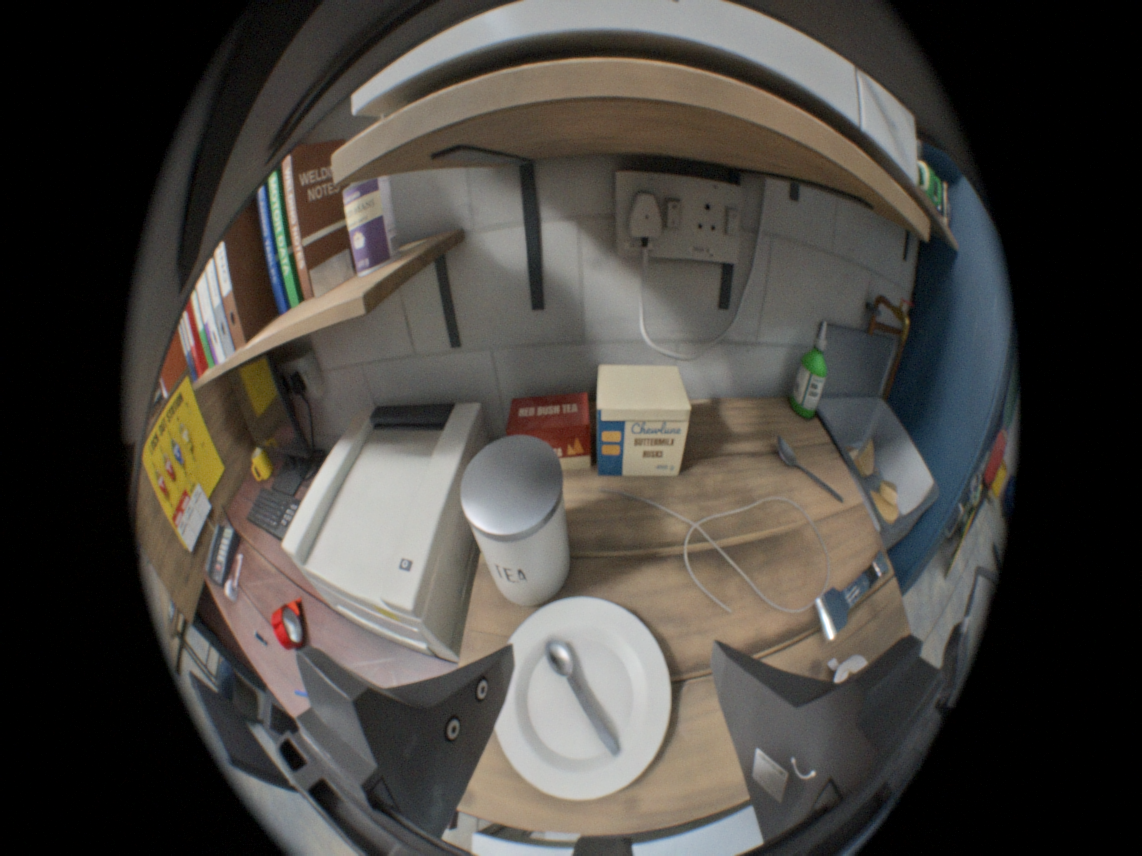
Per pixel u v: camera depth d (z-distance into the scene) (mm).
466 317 566
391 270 288
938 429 291
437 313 562
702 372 598
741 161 255
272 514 561
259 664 245
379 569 349
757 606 290
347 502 435
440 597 361
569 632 300
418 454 524
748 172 333
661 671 250
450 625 377
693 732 205
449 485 429
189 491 301
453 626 386
